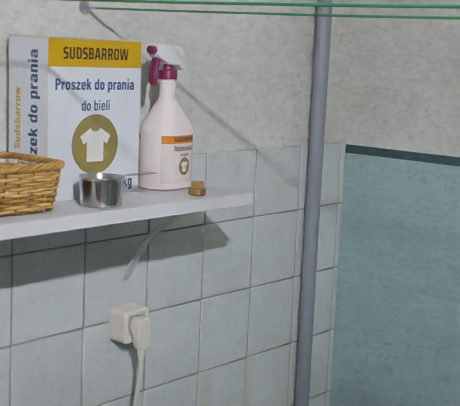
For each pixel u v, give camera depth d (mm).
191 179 1880
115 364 1795
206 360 1989
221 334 2014
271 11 1999
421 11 2101
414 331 2185
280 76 2051
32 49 1469
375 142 2207
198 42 1849
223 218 1967
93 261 1718
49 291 1653
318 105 2100
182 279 1900
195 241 1913
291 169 2116
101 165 1555
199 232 1918
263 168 2042
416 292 2172
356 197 2253
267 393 2163
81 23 1631
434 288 2141
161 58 1632
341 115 2239
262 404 2155
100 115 1539
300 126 2128
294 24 2062
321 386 2323
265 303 2112
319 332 2285
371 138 2213
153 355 1868
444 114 2087
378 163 2206
